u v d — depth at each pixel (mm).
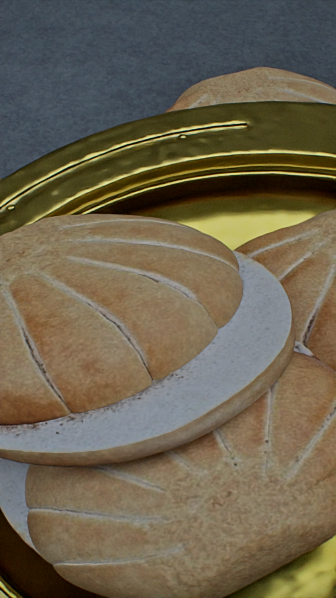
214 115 464
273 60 702
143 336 339
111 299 347
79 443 327
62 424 335
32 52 715
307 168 459
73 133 666
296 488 330
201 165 456
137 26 728
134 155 451
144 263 361
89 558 344
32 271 365
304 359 364
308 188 461
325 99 630
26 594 361
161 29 725
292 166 460
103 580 343
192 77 693
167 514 336
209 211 466
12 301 355
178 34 721
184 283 355
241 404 334
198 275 359
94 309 345
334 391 352
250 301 366
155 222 390
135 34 722
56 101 684
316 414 343
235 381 334
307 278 399
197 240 379
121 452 323
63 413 337
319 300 392
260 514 328
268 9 736
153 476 343
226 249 384
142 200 455
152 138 459
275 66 698
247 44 713
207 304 353
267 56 705
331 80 689
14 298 356
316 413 343
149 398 337
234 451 340
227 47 711
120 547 339
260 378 335
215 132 461
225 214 466
